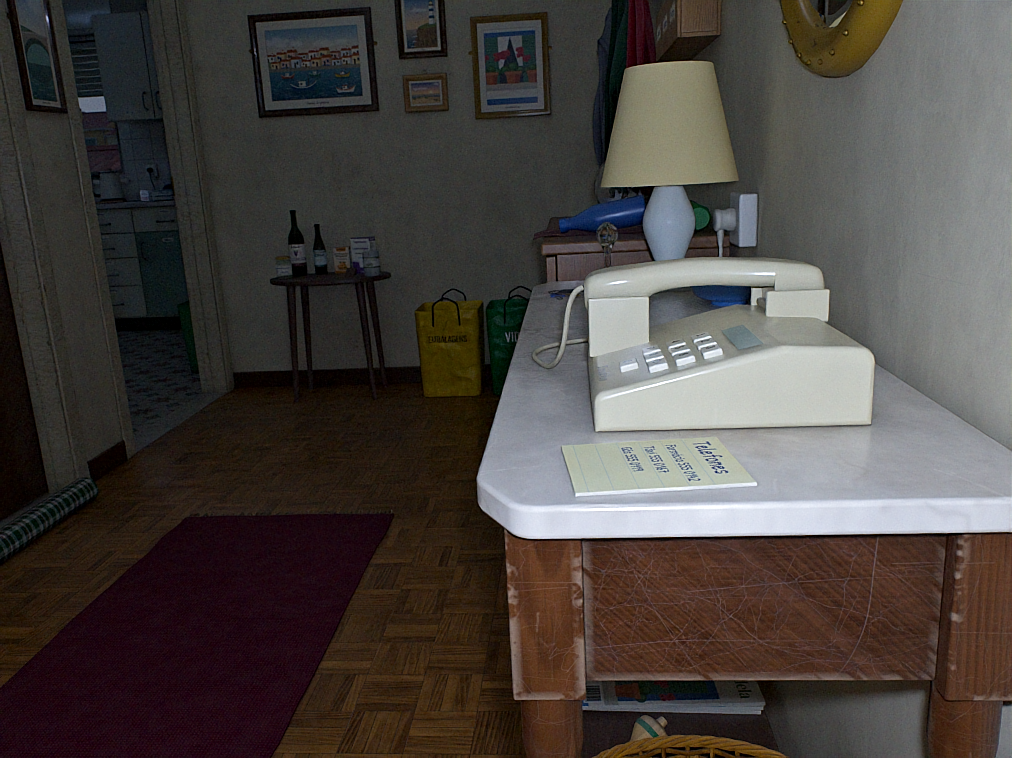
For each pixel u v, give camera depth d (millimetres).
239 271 4061
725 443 584
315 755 1490
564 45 3703
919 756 749
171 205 5751
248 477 2914
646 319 719
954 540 506
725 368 600
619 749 1010
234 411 3766
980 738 534
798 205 1090
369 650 1812
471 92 3780
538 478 537
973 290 621
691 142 1193
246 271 4058
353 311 4068
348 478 2854
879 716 848
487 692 1645
